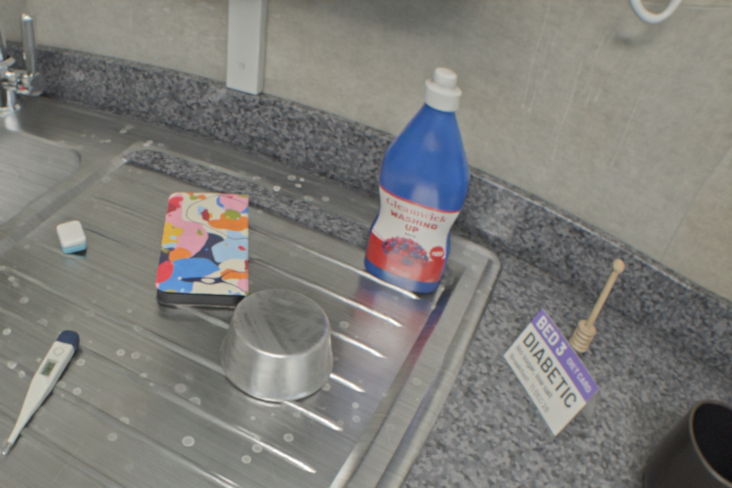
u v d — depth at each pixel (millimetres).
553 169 558
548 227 589
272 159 736
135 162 731
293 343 498
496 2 469
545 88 502
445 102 440
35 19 689
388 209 543
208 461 487
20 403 519
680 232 504
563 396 488
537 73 496
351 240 643
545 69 488
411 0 518
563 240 587
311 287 603
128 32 731
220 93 711
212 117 743
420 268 570
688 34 401
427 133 468
